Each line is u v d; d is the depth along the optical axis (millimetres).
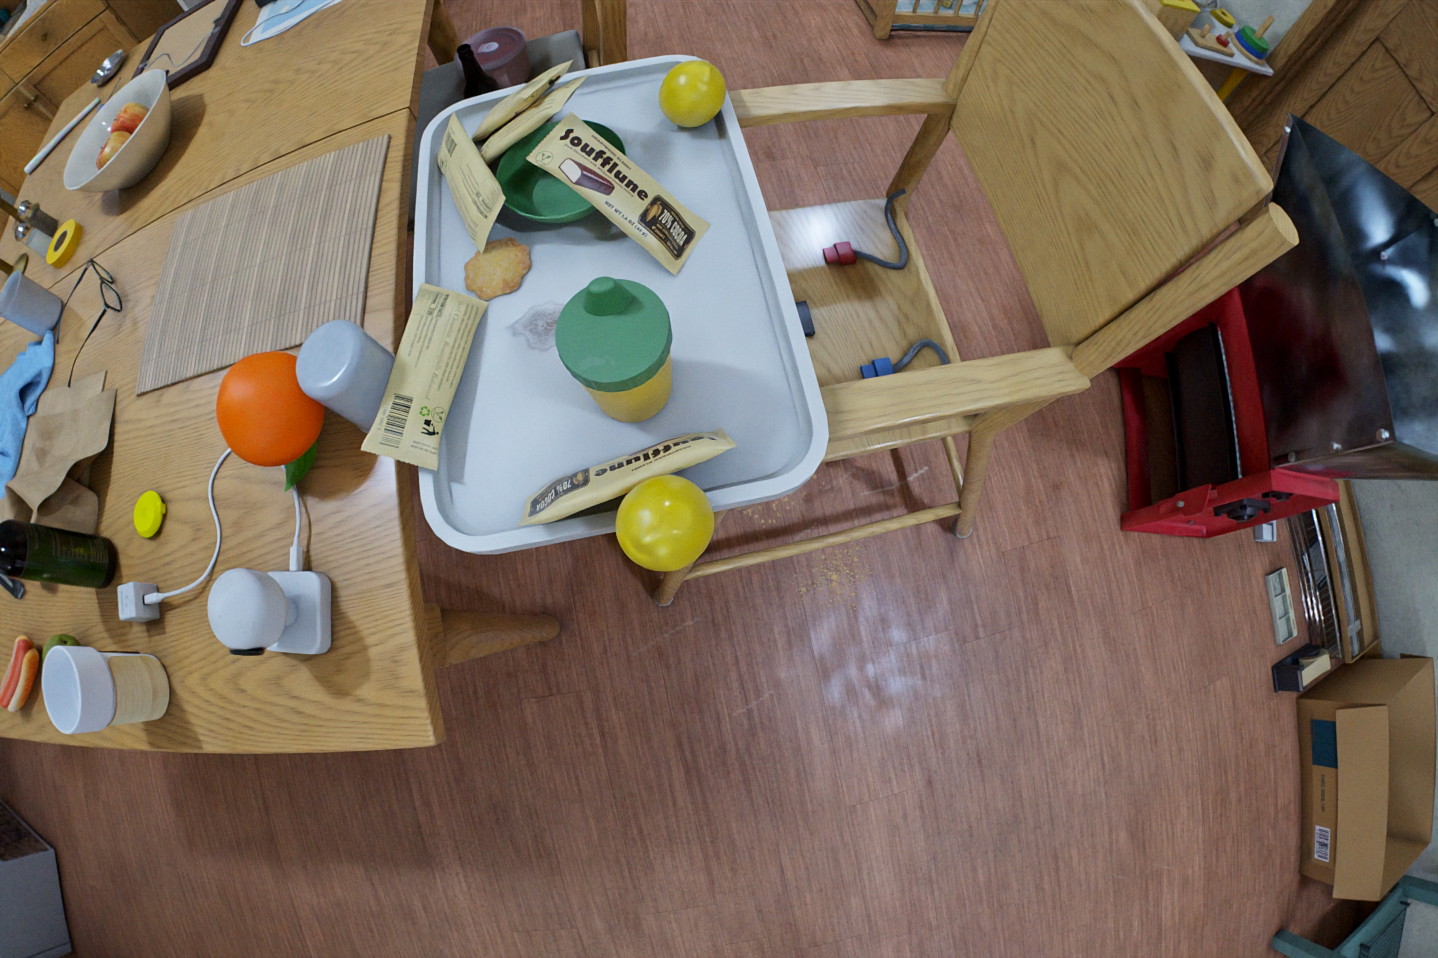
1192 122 280
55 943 766
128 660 376
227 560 448
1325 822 900
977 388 483
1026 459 1250
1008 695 1129
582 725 1124
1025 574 1190
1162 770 1069
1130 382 1271
